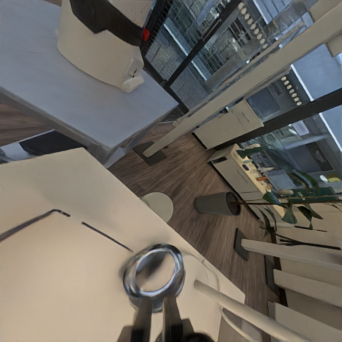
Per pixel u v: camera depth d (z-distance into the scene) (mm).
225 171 1959
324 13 371
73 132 205
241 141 2218
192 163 1723
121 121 258
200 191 1538
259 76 482
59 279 128
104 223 175
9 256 115
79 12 185
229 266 1262
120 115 264
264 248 1350
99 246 160
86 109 217
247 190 1983
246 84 515
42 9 259
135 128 276
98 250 158
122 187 216
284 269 1825
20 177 143
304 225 2259
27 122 724
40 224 137
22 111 191
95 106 233
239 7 1326
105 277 151
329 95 1423
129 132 259
